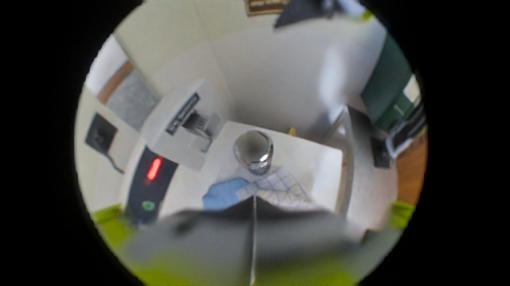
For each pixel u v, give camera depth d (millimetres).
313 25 155
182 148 230
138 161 179
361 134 255
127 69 89
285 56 344
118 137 146
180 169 317
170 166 281
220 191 251
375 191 144
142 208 165
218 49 399
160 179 246
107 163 98
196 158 290
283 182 254
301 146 299
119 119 138
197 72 405
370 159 202
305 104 548
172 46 211
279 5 124
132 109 165
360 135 254
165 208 248
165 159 264
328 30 141
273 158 299
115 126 127
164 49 189
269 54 364
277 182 260
